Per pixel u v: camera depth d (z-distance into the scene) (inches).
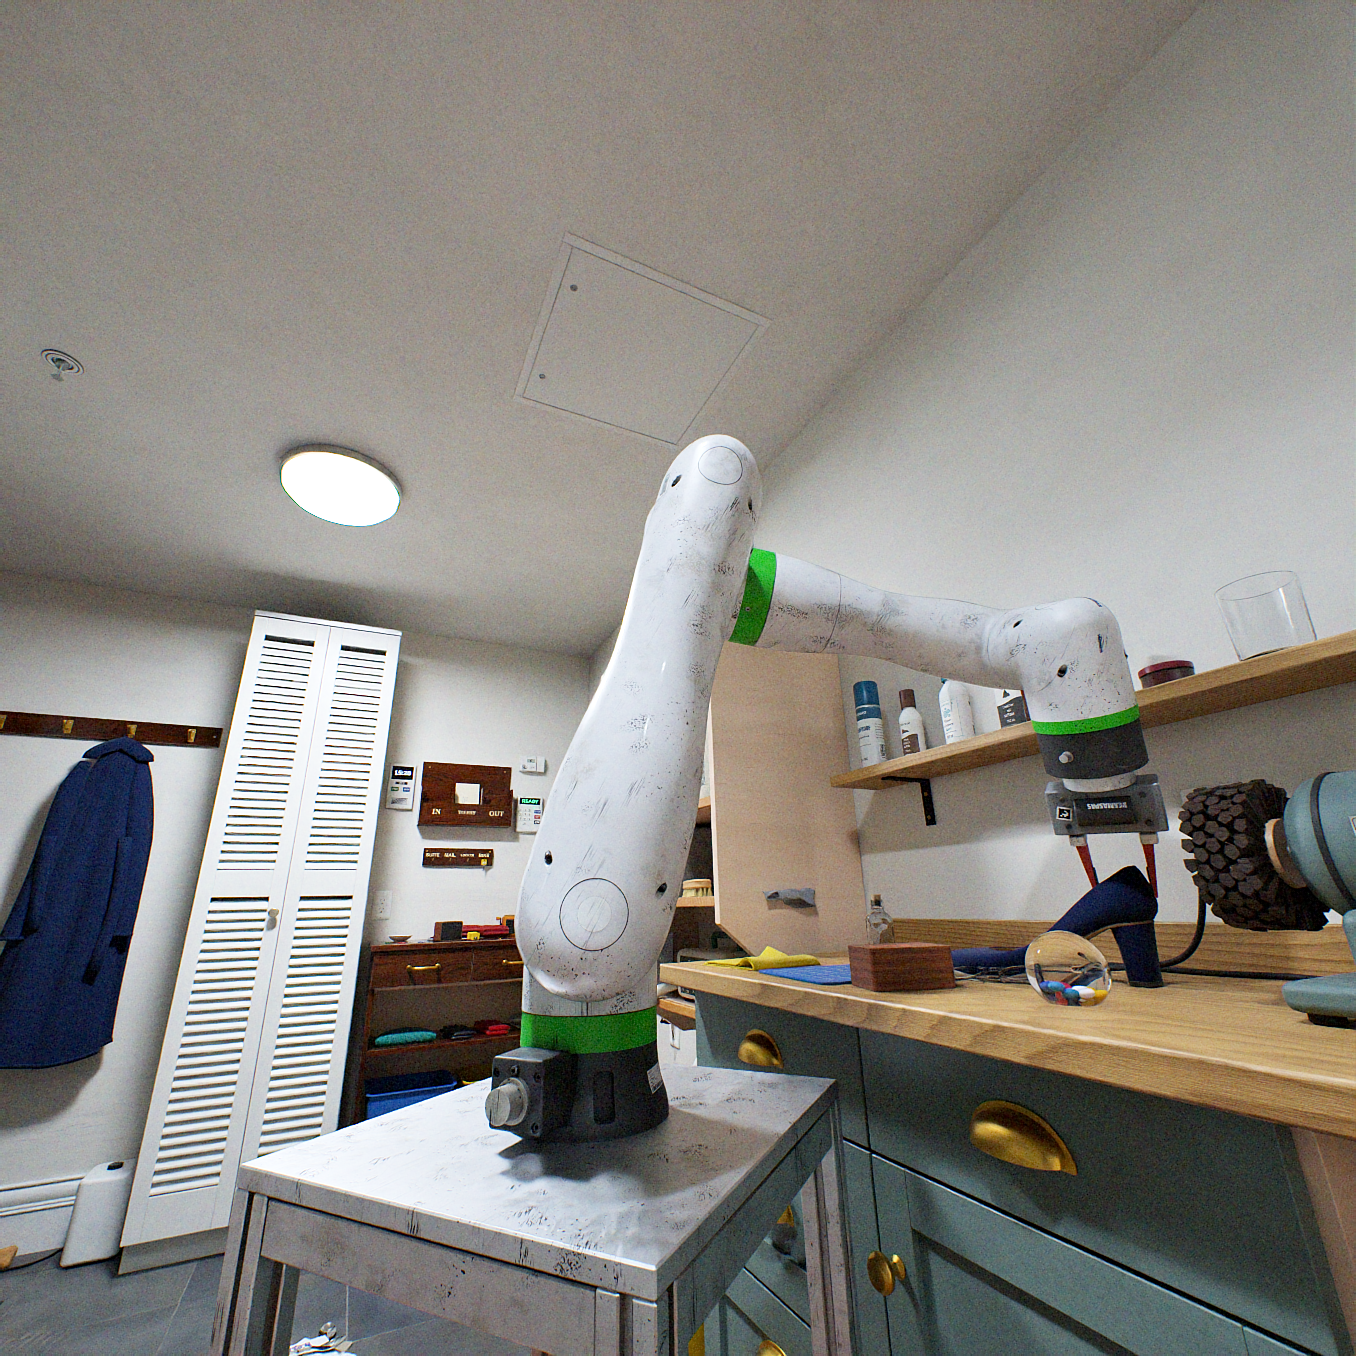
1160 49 40.00
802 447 71.31
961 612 31.56
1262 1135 16.28
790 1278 31.34
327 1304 65.99
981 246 51.28
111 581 100.54
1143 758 26.78
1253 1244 16.18
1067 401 42.77
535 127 43.29
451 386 64.58
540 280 53.87
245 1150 78.55
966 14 38.25
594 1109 22.25
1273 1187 15.98
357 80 40.62
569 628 121.48
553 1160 19.90
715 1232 16.45
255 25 37.99
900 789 51.90
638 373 63.41
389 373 62.84
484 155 44.83
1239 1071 15.02
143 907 92.29
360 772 97.49
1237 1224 16.51
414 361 61.53
